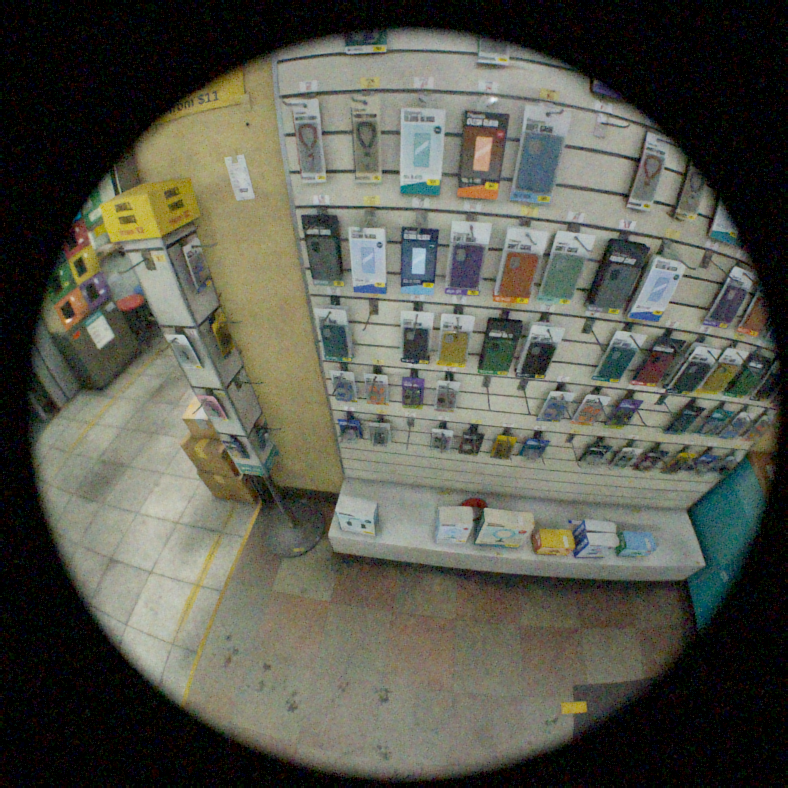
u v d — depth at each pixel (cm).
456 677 130.3
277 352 117.9
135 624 135.9
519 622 146.2
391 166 71.6
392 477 163.0
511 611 149.9
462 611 150.3
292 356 118.4
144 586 150.2
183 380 266.1
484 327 98.5
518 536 134.2
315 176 72.4
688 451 124.5
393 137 67.3
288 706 119.9
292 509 184.6
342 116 65.1
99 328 246.4
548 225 76.2
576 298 88.1
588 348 98.6
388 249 85.7
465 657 136.0
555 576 151.8
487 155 64.6
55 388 231.9
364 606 151.4
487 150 63.9
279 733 111.5
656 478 139.2
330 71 58.6
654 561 136.8
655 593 152.1
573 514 155.1
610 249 72.8
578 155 64.5
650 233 73.0
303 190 77.2
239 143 71.7
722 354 91.9
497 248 83.1
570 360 102.6
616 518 153.1
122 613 138.4
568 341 98.2
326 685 127.0
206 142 71.5
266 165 75.2
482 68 55.6
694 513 152.6
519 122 62.0
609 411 115.2
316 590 155.9
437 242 79.3
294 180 75.7
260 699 120.8
